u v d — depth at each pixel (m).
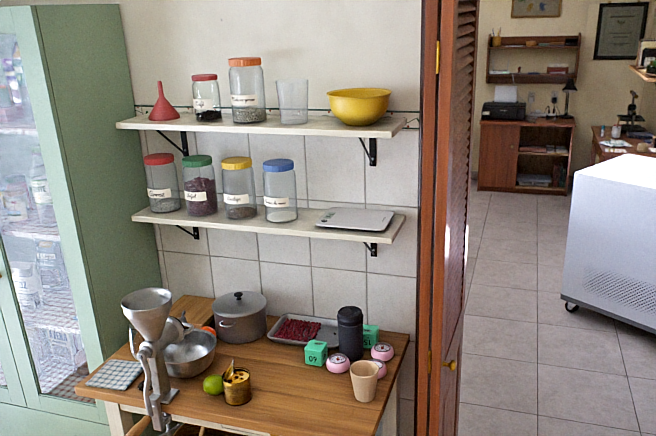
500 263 4.419
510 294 3.952
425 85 1.286
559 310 3.729
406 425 2.195
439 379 1.541
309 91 1.855
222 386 1.727
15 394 2.214
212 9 1.857
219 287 2.235
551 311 3.721
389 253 1.965
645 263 3.192
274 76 1.873
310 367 1.867
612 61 5.685
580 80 5.830
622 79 5.714
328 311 2.122
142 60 1.997
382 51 1.742
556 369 3.140
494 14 5.857
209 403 1.713
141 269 2.165
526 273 4.245
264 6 1.803
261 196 2.041
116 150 1.980
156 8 1.915
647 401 2.870
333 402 1.702
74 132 1.789
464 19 1.397
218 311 1.990
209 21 1.875
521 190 5.975
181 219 1.926
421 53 1.701
